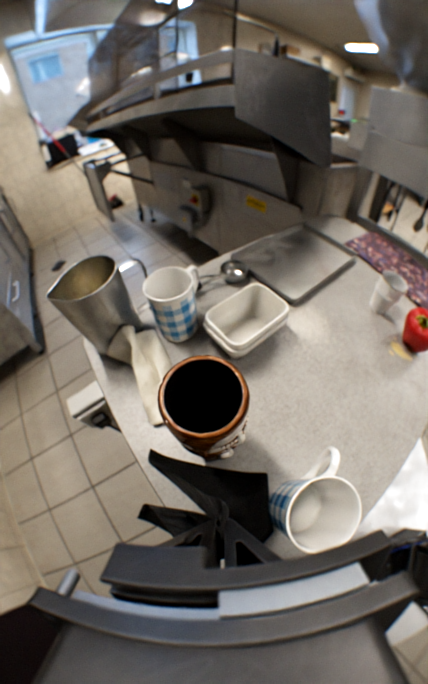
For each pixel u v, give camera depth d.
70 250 2.068
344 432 0.283
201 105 0.338
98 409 0.478
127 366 0.379
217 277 0.451
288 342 0.379
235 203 0.980
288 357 0.363
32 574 0.534
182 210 1.326
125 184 2.499
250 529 0.213
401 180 0.421
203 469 0.276
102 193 1.373
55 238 2.329
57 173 1.892
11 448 0.963
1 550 0.499
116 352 0.354
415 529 0.222
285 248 0.531
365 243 0.535
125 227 2.186
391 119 0.312
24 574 0.497
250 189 0.827
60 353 1.316
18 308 1.109
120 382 0.362
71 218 2.394
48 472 0.898
